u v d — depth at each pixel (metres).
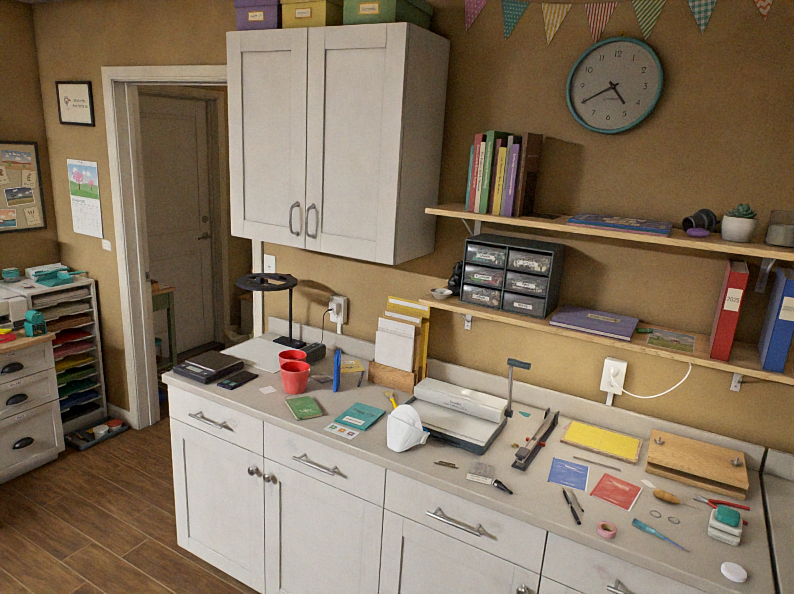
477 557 1.582
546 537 1.468
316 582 1.967
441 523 1.621
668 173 1.674
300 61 1.871
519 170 1.700
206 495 2.186
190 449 2.174
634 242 1.764
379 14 1.712
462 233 2.054
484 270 1.964
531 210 1.842
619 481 1.597
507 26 1.812
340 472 1.781
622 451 1.737
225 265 4.656
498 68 1.860
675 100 1.625
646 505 1.499
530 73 1.812
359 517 1.793
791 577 1.271
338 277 2.387
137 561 2.382
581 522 1.415
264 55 1.950
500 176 1.726
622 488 1.564
